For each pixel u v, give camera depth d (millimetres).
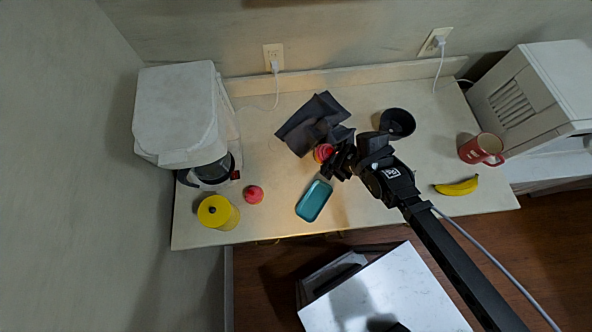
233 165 749
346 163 560
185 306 840
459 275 311
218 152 532
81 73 499
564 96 647
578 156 855
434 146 812
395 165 476
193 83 530
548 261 1477
